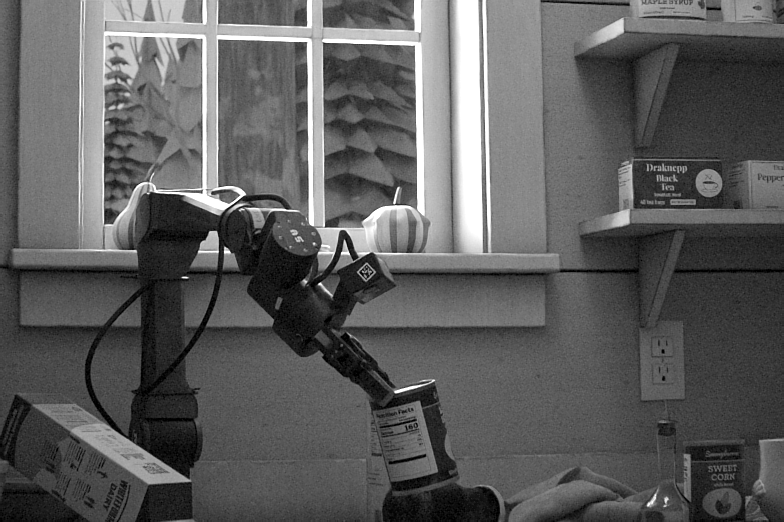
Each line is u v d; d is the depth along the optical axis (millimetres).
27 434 2283
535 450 2760
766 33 2733
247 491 2623
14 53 2653
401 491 2123
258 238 2221
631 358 2819
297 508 2638
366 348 2719
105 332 2459
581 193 2837
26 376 2590
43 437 2269
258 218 2247
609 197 2848
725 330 2864
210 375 2656
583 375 2796
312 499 2645
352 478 2664
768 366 2874
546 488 2478
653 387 2816
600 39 2759
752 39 2737
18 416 2293
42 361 2599
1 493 2249
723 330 2863
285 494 2636
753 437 2850
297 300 2173
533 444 2761
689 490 2333
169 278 2516
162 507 2198
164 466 2262
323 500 2649
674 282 2855
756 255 2896
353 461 2668
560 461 2745
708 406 2839
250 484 2626
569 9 2877
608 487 2490
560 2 2883
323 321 2162
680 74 2908
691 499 2328
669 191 2717
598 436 2788
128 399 2622
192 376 2650
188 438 2487
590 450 2782
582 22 2879
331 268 2182
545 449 2764
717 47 2797
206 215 2359
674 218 2653
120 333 2633
